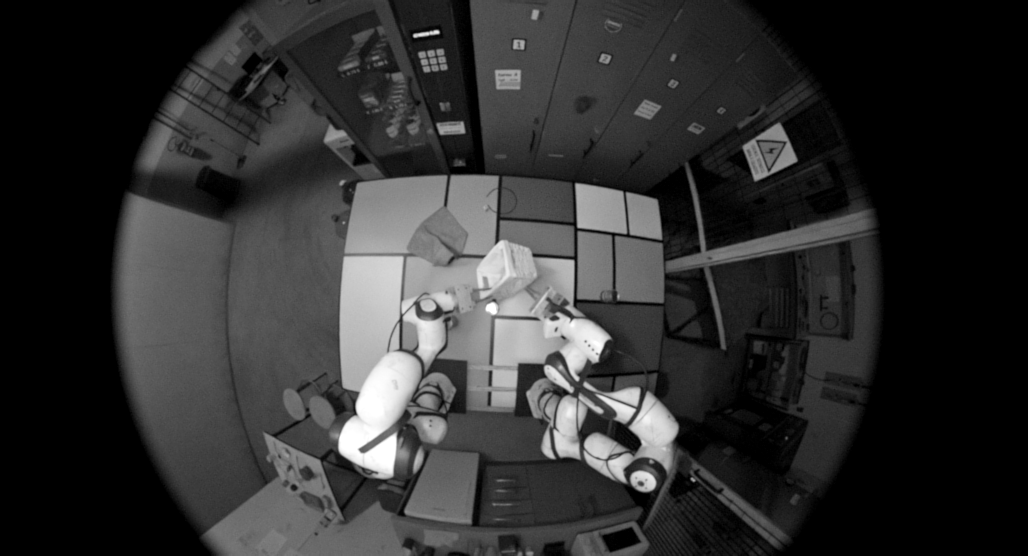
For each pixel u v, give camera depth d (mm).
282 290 1828
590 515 981
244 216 1862
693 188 893
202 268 1322
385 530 1084
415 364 456
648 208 1057
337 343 1813
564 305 663
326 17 175
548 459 1767
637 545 648
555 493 1254
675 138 705
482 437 1790
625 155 943
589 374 1022
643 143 813
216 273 1587
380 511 1288
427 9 256
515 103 698
